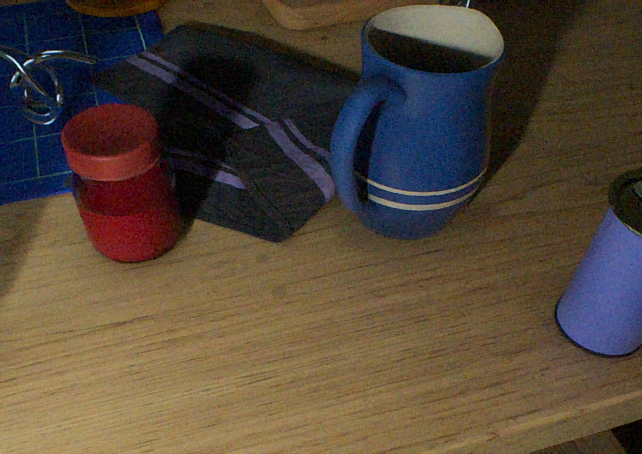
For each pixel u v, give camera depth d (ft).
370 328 1.217
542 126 1.625
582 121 1.644
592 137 1.602
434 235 1.375
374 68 1.098
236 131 1.564
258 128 1.578
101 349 1.176
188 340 1.192
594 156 1.555
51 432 1.071
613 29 1.951
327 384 1.138
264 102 1.649
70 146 1.112
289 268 1.309
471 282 1.293
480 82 1.077
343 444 1.066
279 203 1.383
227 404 1.109
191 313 1.232
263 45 1.842
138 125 1.155
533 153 1.556
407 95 1.090
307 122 1.597
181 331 1.205
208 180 1.462
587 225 1.403
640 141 1.598
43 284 1.270
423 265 1.320
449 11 1.193
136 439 1.066
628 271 1.022
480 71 1.056
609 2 2.059
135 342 1.187
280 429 1.081
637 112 1.677
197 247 1.340
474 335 1.211
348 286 1.282
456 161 1.181
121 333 1.200
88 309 1.233
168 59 1.757
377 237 1.368
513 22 1.961
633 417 1.226
